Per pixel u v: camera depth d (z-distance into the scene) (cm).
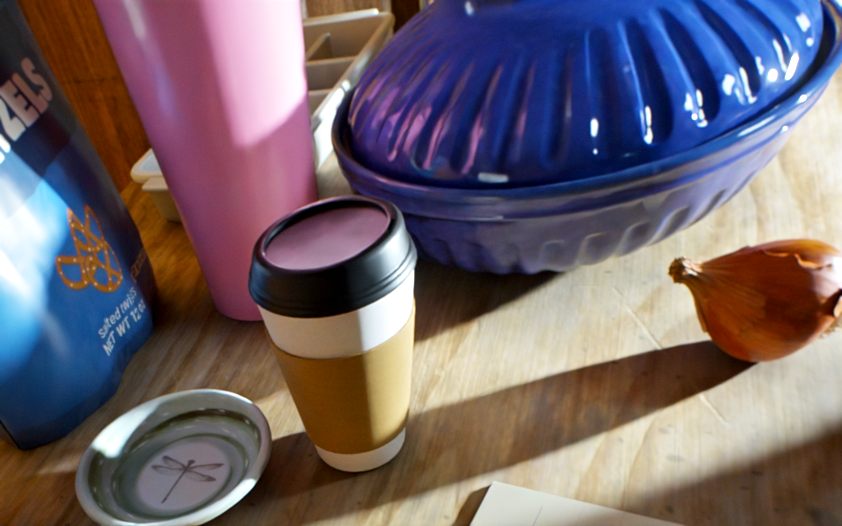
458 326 39.3
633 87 31.9
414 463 32.9
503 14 35.5
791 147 43.7
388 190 36.5
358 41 65.8
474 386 35.7
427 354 38.2
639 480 29.7
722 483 28.8
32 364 35.9
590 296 38.6
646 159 32.4
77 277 37.5
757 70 32.4
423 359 38.0
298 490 33.3
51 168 36.9
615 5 33.4
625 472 30.1
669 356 34.2
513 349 37.0
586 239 34.8
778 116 32.3
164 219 56.0
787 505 27.5
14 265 34.1
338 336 26.3
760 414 30.7
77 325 37.6
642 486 29.4
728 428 30.6
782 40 33.0
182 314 46.1
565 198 32.6
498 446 32.6
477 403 34.8
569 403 33.5
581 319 37.5
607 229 34.2
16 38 37.0
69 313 37.1
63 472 37.6
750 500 28.0
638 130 32.0
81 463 34.0
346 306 25.3
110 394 40.5
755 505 27.8
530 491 30.2
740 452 29.6
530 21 34.4
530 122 32.8
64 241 36.4
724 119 32.4
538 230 34.4
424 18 39.3
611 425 32.0
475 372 36.4
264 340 42.2
